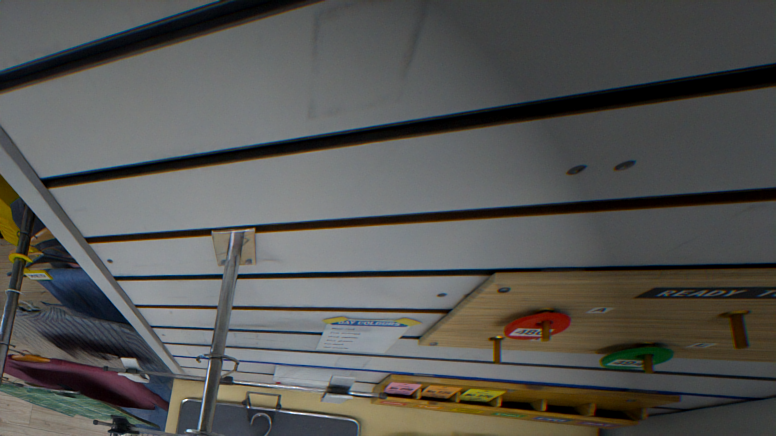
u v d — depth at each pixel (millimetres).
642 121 219
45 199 398
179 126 281
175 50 230
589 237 312
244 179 320
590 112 220
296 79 233
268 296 521
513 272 368
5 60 256
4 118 305
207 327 683
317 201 329
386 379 760
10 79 286
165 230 414
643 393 598
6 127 314
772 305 330
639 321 390
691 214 273
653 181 254
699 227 282
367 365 722
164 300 601
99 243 467
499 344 479
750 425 545
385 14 193
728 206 261
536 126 233
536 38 191
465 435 855
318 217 349
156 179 340
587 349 469
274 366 844
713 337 394
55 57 263
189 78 245
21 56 251
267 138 277
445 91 224
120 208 391
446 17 190
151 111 274
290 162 294
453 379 697
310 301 512
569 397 652
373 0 189
